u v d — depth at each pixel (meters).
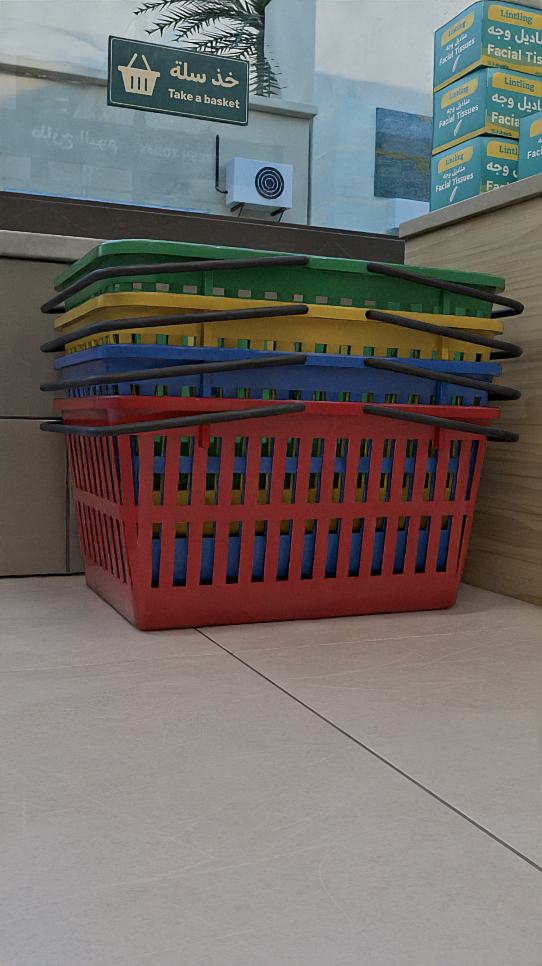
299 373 0.853
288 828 0.446
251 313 0.810
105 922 0.358
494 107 1.123
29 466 1.106
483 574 1.106
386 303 0.888
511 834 0.444
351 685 0.692
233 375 0.829
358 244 1.305
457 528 0.956
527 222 1.024
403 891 0.388
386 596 0.941
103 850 0.419
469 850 0.426
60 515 1.125
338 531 0.908
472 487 0.953
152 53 1.210
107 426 0.778
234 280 0.823
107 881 0.390
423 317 0.890
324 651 0.792
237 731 0.584
